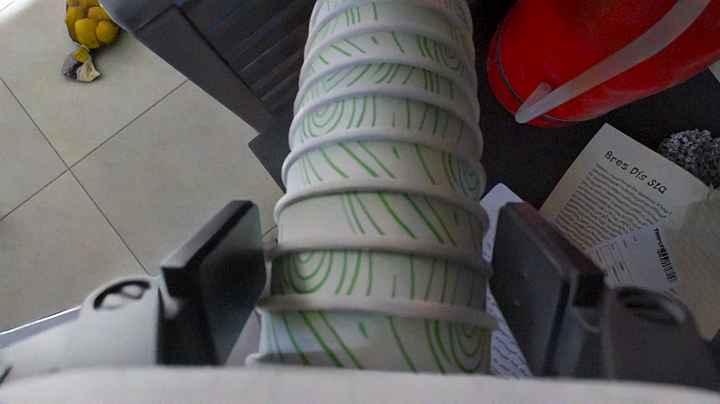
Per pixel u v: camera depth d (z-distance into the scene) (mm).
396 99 109
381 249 87
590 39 211
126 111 1189
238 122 1190
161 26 290
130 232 1176
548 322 72
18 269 1170
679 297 332
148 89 1192
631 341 51
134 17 266
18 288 1168
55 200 1178
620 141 329
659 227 329
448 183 104
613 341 51
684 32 179
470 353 87
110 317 58
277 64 478
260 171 1186
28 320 1165
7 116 1186
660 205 325
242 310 93
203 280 72
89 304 61
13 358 57
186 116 1190
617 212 333
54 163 1182
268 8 366
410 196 96
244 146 1188
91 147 1184
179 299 71
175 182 1183
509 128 338
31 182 1179
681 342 51
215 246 78
